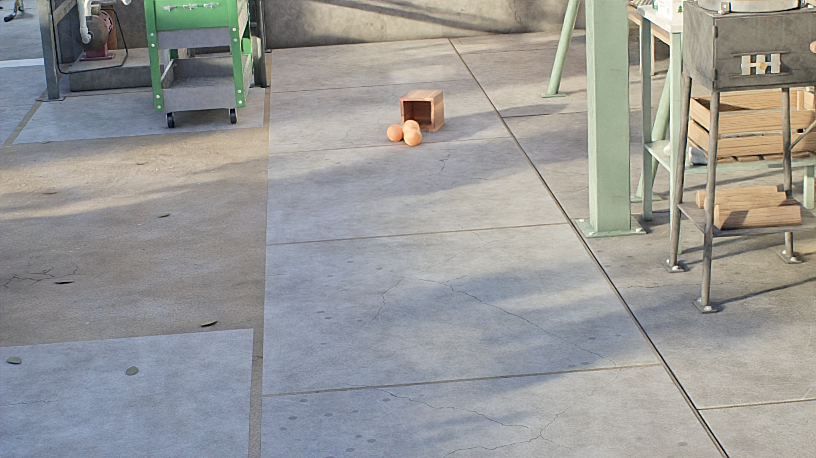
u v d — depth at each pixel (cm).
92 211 479.3
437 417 310.7
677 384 320.8
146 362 349.3
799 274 385.4
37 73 726.4
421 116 573.0
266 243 435.5
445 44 742.8
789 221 365.6
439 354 344.7
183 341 361.4
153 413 320.3
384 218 453.8
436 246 424.1
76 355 356.0
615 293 378.6
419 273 401.8
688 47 372.1
